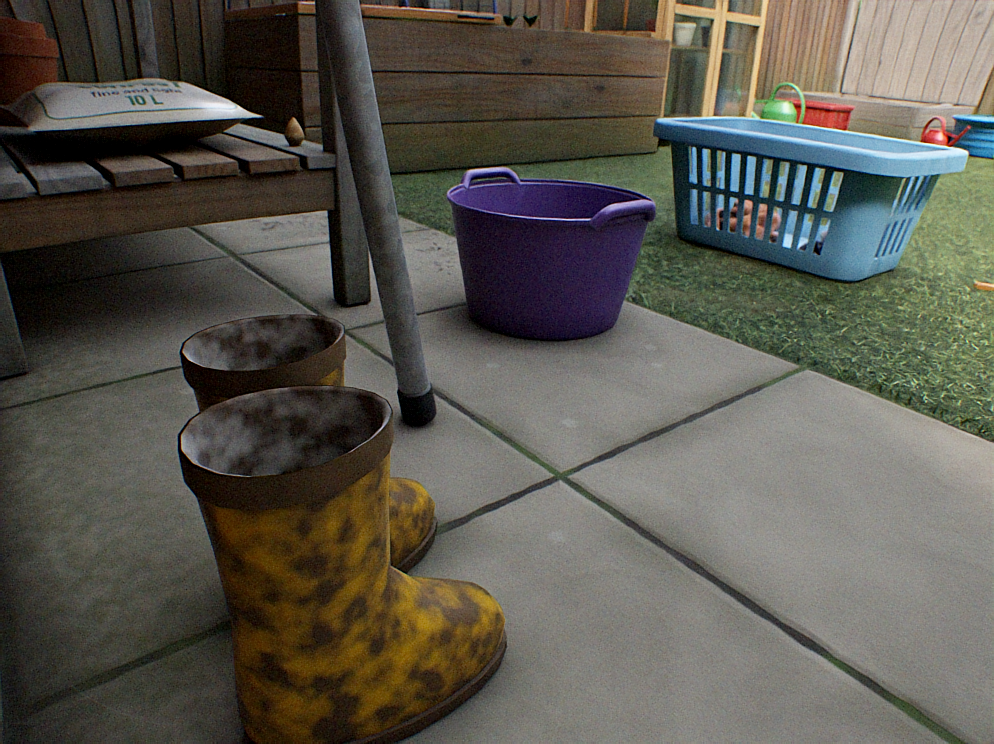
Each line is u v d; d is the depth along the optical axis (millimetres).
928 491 647
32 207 747
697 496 629
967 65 4206
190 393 774
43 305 1013
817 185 1519
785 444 721
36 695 406
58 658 431
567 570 532
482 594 434
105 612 470
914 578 533
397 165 2154
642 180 2247
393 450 680
